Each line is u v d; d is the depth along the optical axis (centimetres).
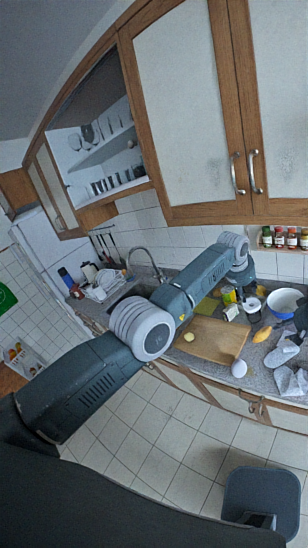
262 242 96.5
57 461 11.2
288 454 113.3
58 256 125.4
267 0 17.4
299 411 78.7
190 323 97.4
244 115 37.8
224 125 40.7
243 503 73.7
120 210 116.8
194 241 113.9
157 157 52.3
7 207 82.0
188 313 38.2
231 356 80.1
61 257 128.5
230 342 86.0
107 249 156.6
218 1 18.1
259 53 26.4
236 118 38.7
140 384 162.9
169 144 48.2
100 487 10.9
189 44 26.2
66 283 131.4
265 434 126.4
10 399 11.9
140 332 25.7
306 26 20.1
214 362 80.5
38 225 101.4
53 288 124.7
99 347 22.8
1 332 102.6
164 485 94.4
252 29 22.4
